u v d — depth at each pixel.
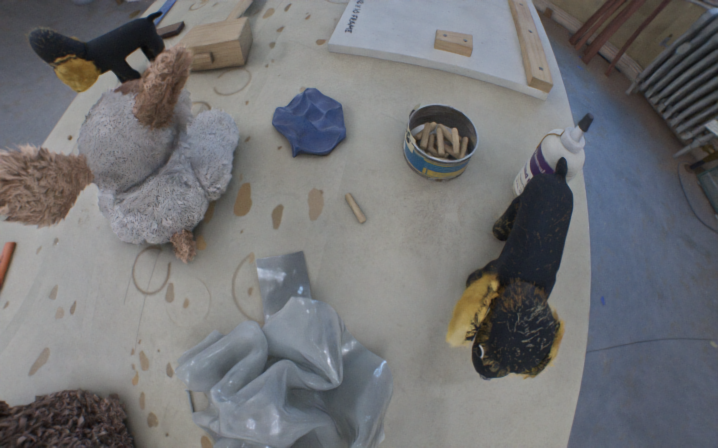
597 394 1.051
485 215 0.404
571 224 0.402
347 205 0.407
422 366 0.340
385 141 0.442
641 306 1.188
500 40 0.514
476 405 0.322
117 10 2.164
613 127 1.592
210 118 0.379
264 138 0.443
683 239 1.321
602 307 1.199
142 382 0.318
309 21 0.545
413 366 0.340
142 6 2.148
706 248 1.301
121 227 0.323
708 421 0.988
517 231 0.278
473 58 0.487
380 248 0.388
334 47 0.498
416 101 0.469
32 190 0.179
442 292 0.370
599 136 1.551
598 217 1.359
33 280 0.355
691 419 0.989
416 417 0.319
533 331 0.193
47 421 0.215
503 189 0.418
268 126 0.450
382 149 0.437
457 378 0.335
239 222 0.398
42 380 0.303
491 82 0.489
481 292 0.237
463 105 0.469
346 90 0.475
